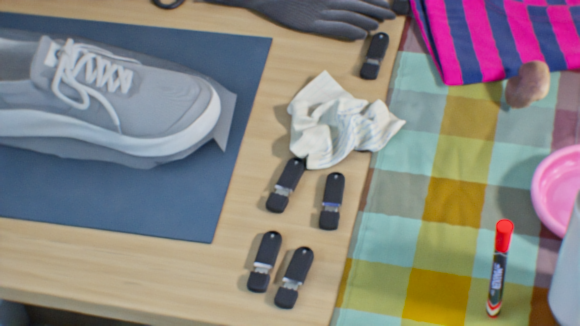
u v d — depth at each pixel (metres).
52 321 1.890
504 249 1.003
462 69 1.282
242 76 1.312
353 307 1.106
